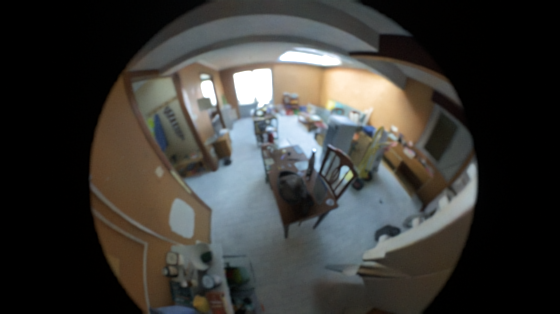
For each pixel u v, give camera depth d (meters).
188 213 0.981
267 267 1.076
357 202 1.614
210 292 0.379
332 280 0.913
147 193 0.468
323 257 1.128
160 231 0.504
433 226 0.126
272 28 0.387
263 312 0.670
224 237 1.308
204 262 0.502
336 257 1.106
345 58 0.851
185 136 1.645
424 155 1.196
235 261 1.102
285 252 1.204
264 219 1.508
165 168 0.732
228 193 1.807
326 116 3.398
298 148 1.309
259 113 2.428
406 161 1.522
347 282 0.857
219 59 1.480
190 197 1.103
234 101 3.676
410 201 1.462
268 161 1.168
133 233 0.239
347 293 0.754
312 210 0.798
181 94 0.912
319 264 1.074
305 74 3.451
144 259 0.234
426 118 0.865
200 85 1.417
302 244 1.264
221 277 0.477
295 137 3.000
